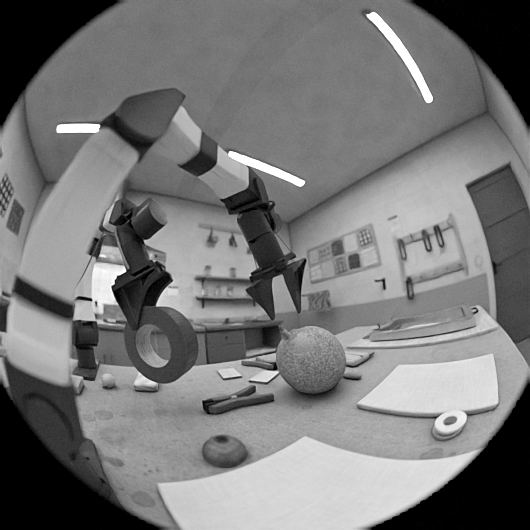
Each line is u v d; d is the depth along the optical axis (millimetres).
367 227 2404
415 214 1791
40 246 52
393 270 2025
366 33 466
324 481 66
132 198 2258
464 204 1180
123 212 296
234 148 1920
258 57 874
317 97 1276
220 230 2999
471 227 1116
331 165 2260
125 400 212
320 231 3195
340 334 967
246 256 3152
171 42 560
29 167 658
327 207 3097
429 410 109
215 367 541
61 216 69
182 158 223
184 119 188
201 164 239
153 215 293
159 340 1561
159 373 237
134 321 254
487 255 914
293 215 3654
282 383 391
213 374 469
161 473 66
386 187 2153
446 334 354
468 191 1140
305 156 2108
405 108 1146
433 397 131
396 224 2025
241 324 2250
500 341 112
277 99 1319
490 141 573
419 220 1743
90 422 92
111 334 1280
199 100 1232
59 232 67
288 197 3024
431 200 1584
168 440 137
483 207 972
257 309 2978
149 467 68
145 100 114
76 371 217
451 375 153
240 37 664
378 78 911
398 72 751
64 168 1285
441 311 575
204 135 231
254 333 2793
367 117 1420
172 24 380
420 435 79
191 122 204
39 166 906
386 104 1185
